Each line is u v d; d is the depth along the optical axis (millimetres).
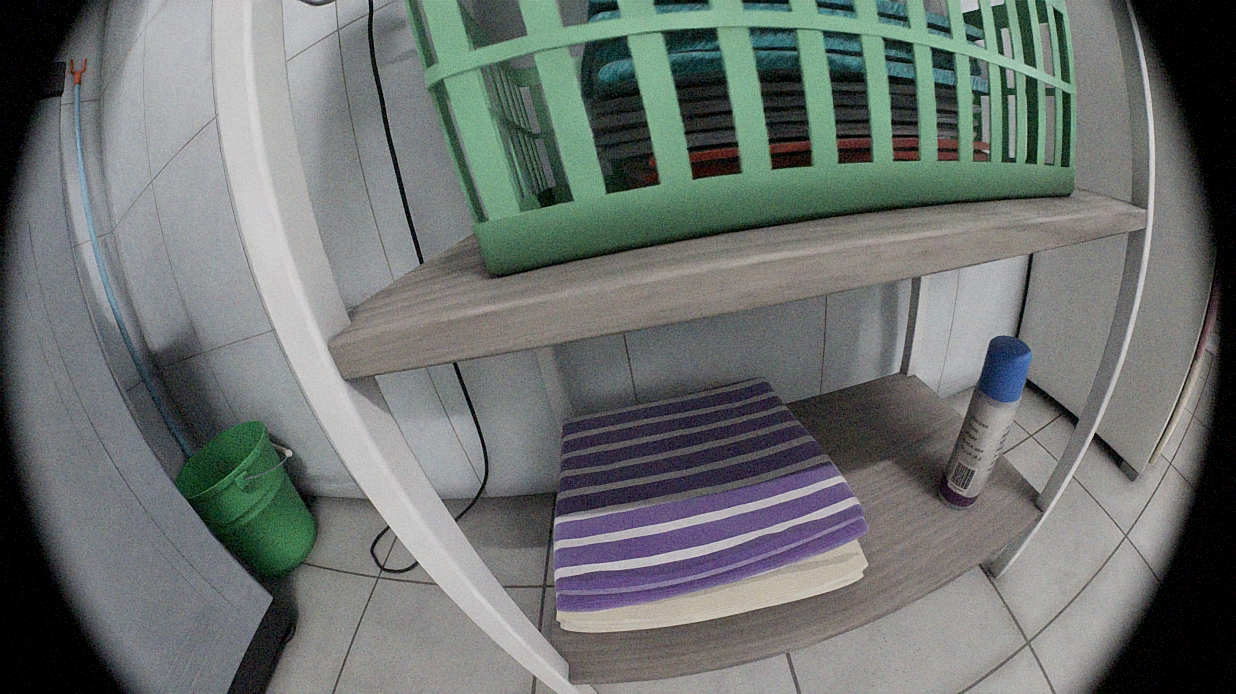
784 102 160
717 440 380
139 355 495
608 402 566
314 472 644
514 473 623
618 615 259
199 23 280
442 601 444
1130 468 192
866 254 101
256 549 419
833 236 108
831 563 251
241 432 549
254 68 72
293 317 103
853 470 380
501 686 320
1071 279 364
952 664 195
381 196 444
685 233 132
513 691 314
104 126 291
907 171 122
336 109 392
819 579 242
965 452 261
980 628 212
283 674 273
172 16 249
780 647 226
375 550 537
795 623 243
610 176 371
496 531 570
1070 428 362
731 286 104
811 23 97
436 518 152
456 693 306
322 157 416
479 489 640
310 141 405
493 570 496
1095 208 96
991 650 178
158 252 441
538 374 547
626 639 268
